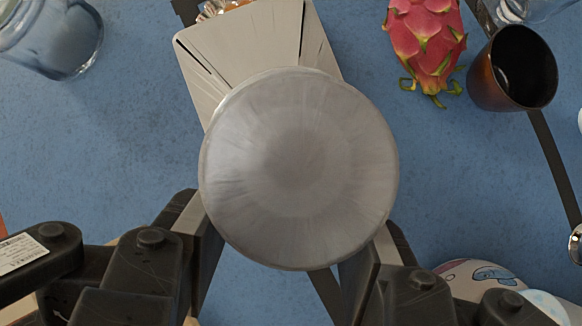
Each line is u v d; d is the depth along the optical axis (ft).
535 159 1.113
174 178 1.151
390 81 1.147
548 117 1.120
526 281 1.086
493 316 0.180
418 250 1.111
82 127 1.175
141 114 1.169
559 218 1.095
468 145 1.125
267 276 1.122
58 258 0.170
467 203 1.114
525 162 1.114
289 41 0.551
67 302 0.180
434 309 0.183
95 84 1.183
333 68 0.591
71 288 0.178
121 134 1.167
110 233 1.148
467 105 1.134
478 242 1.104
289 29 0.561
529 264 1.090
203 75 0.563
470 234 1.107
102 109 1.176
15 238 0.170
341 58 1.157
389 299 0.193
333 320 1.105
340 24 1.165
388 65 1.151
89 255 0.203
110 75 1.183
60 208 1.160
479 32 1.148
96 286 0.183
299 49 0.545
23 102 1.193
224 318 1.118
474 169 1.120
